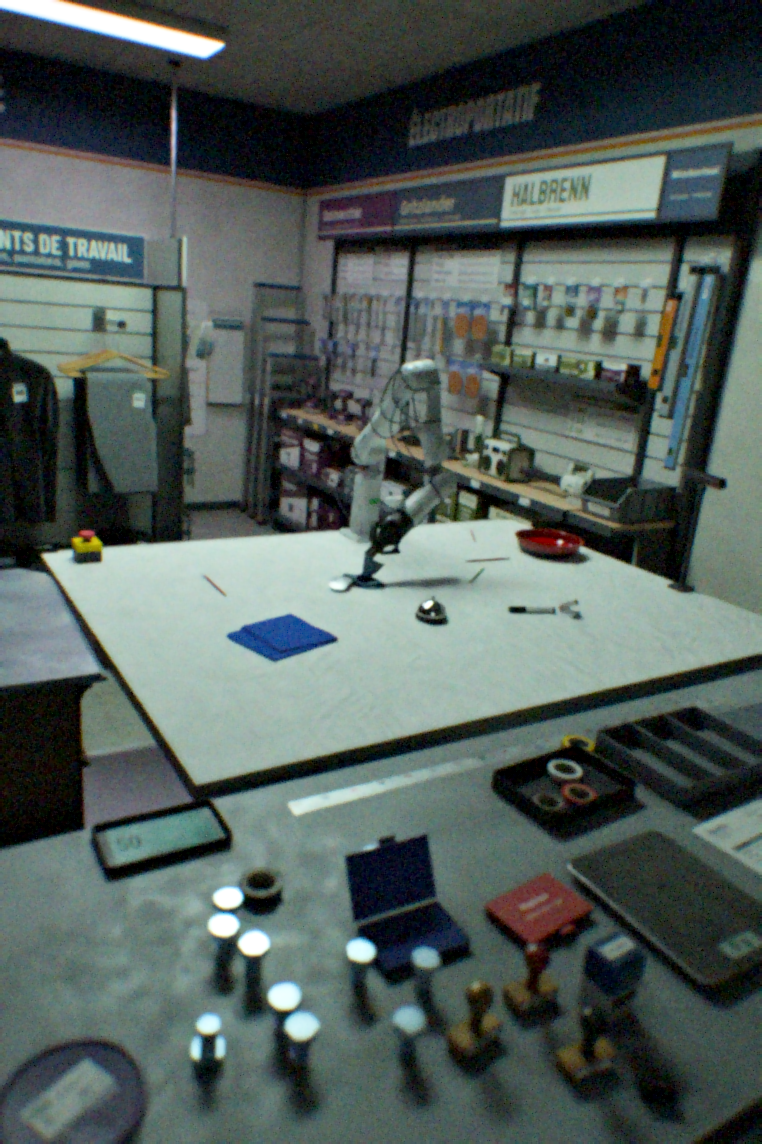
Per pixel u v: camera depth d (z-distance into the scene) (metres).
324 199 5.482
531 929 0.985
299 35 4.199
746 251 3.092
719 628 2.248
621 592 2.483
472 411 4.574
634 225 3.509
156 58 4.850
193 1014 0.844
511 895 1.041
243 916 0.984
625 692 1.842
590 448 3.834
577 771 1.339
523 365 3.961
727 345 3.200
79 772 1.428
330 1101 0.764
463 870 1.102
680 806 1.296
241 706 1.575
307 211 6.139
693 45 3.231
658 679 1.894
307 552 2.595
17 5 3.917
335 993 0.885
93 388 3.265
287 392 6.377
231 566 2.392
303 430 5.882
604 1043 0.831
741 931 1.009
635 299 3.535
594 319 3.582
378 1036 0.838
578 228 3.785
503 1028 0.861
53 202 5.314
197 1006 0.853
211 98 5.605
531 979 0.884
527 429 4.197
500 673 1.830
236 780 1.349
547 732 1.499
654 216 3.213
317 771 1.448
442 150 4.666
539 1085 0.800
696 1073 0.829
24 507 3.270
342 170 5.645
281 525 6.039
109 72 5.250
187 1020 0.836
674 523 3.417
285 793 1.239
